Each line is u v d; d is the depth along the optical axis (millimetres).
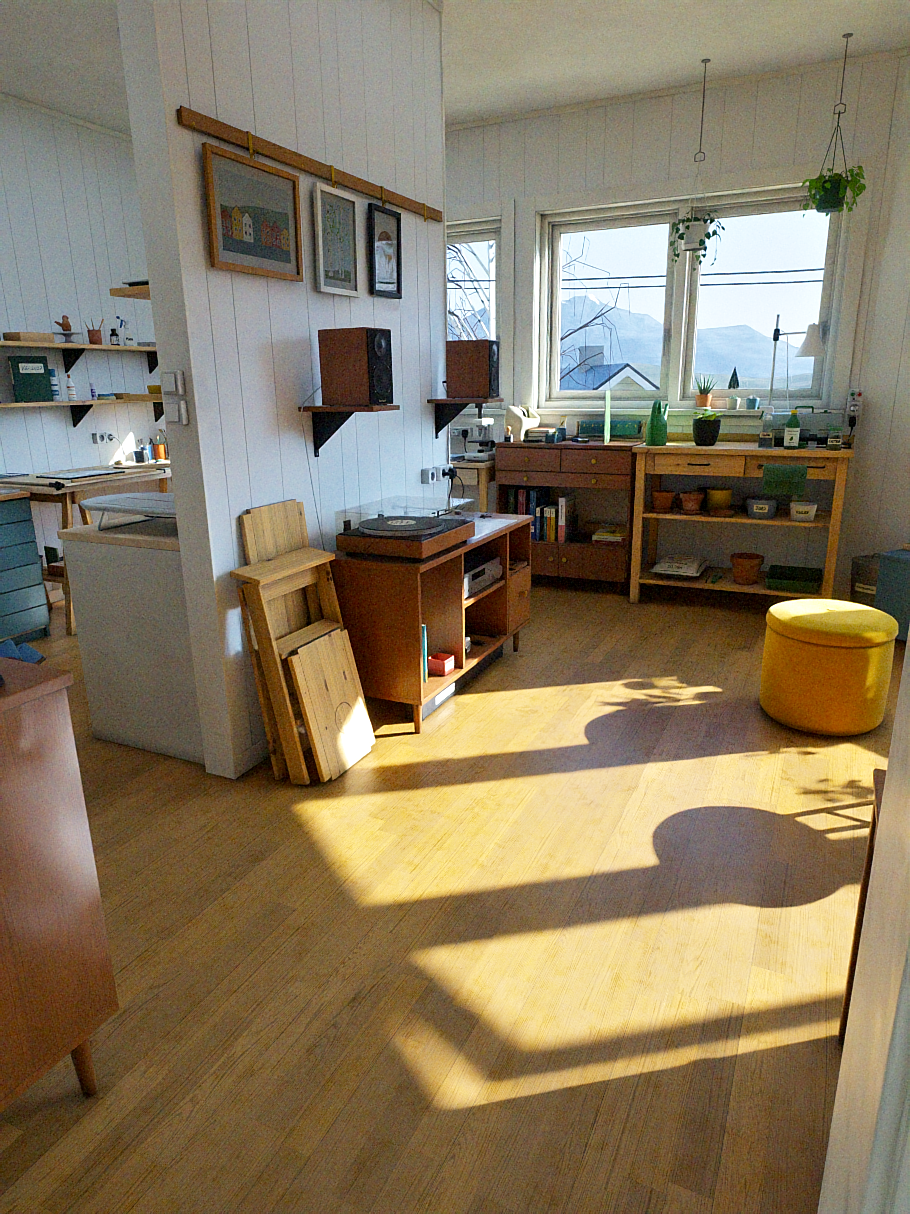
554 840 2107
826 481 4188
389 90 2832
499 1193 1194
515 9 3137
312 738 2376
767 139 3901
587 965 1655
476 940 1735
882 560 3614
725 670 3311
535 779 2431
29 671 1181
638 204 4299
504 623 3320
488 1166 1235
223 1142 1281
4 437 4161
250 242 2246
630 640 3710
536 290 4599
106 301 4636
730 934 1741
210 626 2330
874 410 3975
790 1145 1261
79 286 4464
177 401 2130
